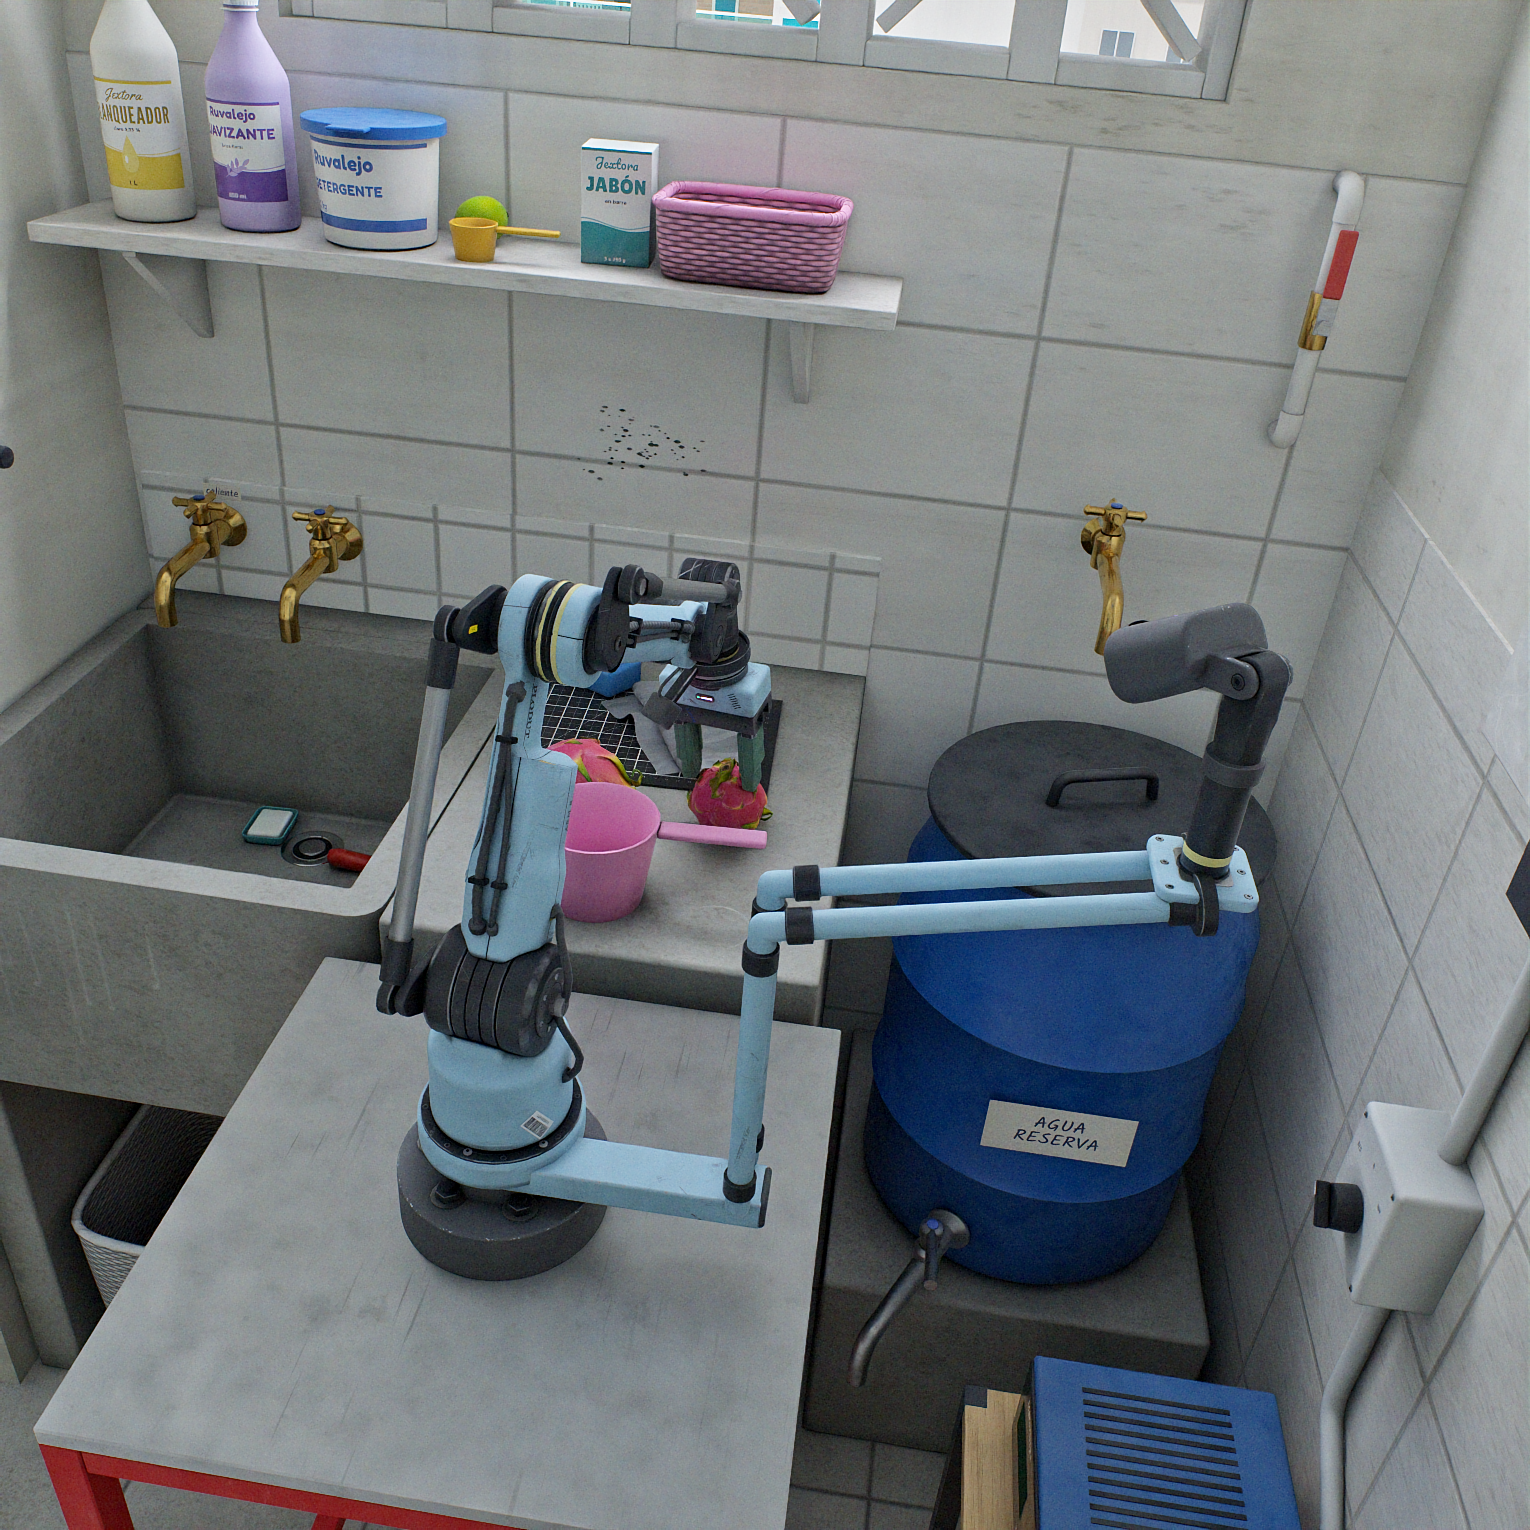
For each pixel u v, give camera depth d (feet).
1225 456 5.141
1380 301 4.792
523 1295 3.253
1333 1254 4.461
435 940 4.215
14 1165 5.220
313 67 4.888
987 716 5.834
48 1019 4.633
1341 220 4.529
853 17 4.667
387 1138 3.630
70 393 5.274
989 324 5.014
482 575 5.791
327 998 4.067
